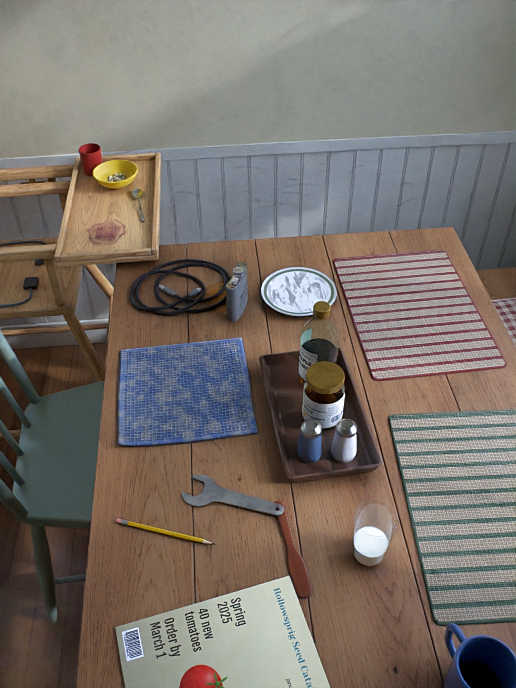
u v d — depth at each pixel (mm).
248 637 959
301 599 1003
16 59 1759
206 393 1298
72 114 1879
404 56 1853
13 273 1847
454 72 1898
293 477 1126
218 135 1967
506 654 856
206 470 1174
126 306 1490
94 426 1616
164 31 1747
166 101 1880
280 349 1388
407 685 912
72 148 1951
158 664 932
